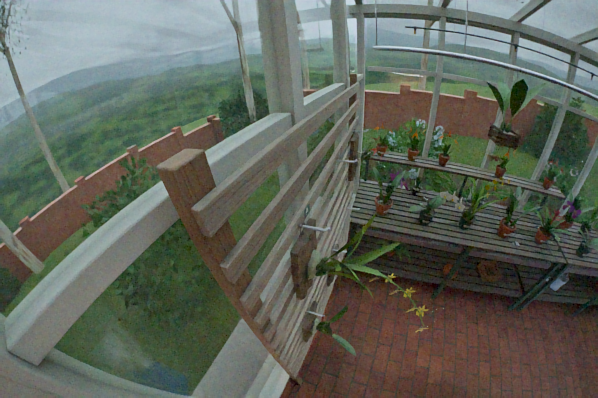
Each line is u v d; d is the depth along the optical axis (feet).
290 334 1.747
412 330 4.642
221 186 0.653
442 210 4.770
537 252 3.025
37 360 0.233
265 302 1.149
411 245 6.336
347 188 3.157
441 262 5.566
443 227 4.298
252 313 1.051
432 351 4.015
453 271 4.357
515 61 2.672
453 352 3.808
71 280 0.376
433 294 5.178
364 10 3.689
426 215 4.329
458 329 4.266
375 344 4.556
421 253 6.061
